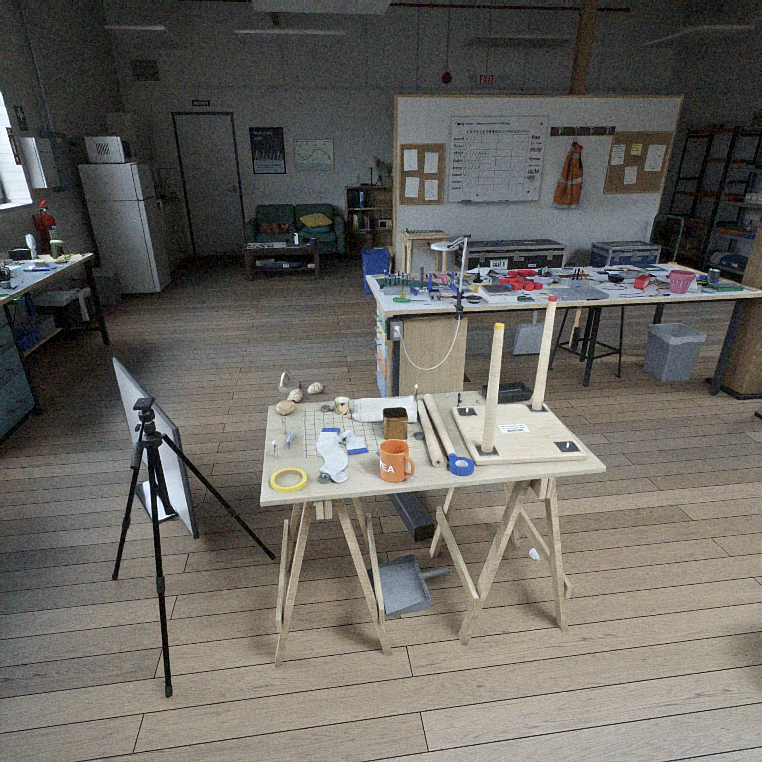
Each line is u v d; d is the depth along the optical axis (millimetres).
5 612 1925
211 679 1674
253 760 1453
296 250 6633
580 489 2585
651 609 1915
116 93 7020
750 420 3222
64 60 5517
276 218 7879
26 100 4695
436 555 2155
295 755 1464
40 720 1561
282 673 1691
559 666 1708
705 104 7428
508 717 1557
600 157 5802
